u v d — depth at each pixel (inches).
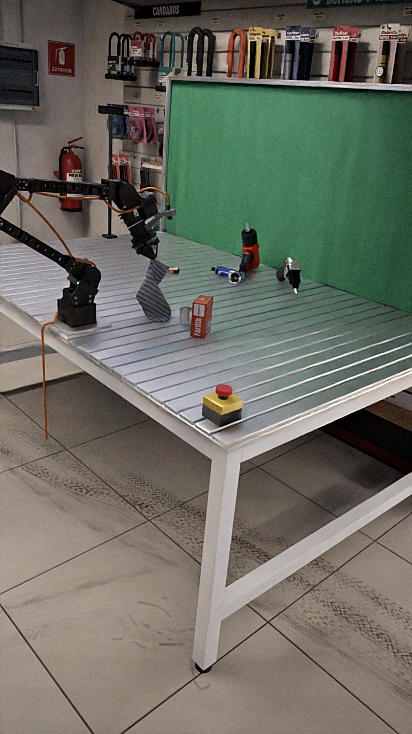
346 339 76.55
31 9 150.06
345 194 93.53
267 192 105.62
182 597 72.89
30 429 105.97
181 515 87.31
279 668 64.73
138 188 157.39
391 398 104.16
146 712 58.82
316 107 93.96
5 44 145.58
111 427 108.85
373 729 59.11
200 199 119.58
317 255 100.16
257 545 82.62
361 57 102.71
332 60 101.56
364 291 94.57
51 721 57.26
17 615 68.39
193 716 58.87
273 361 67.91
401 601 75.15
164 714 58.82
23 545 78.93
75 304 70.94
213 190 116.17
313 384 63.01
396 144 85.13
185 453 102.78
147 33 134.74
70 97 165.30
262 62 113.27
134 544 80.86
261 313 83.93
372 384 64.29
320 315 84.82
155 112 145.53
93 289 71.58
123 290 88.25
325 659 66.22
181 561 78.60
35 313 76.16
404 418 99.45
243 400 58.26
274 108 100.39
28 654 63.84
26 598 70.78
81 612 69.52
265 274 103.43
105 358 65.08
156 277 76.06
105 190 68.73
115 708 58.94
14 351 115.28
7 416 109.52
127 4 138.83
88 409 114.39
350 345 74.66
